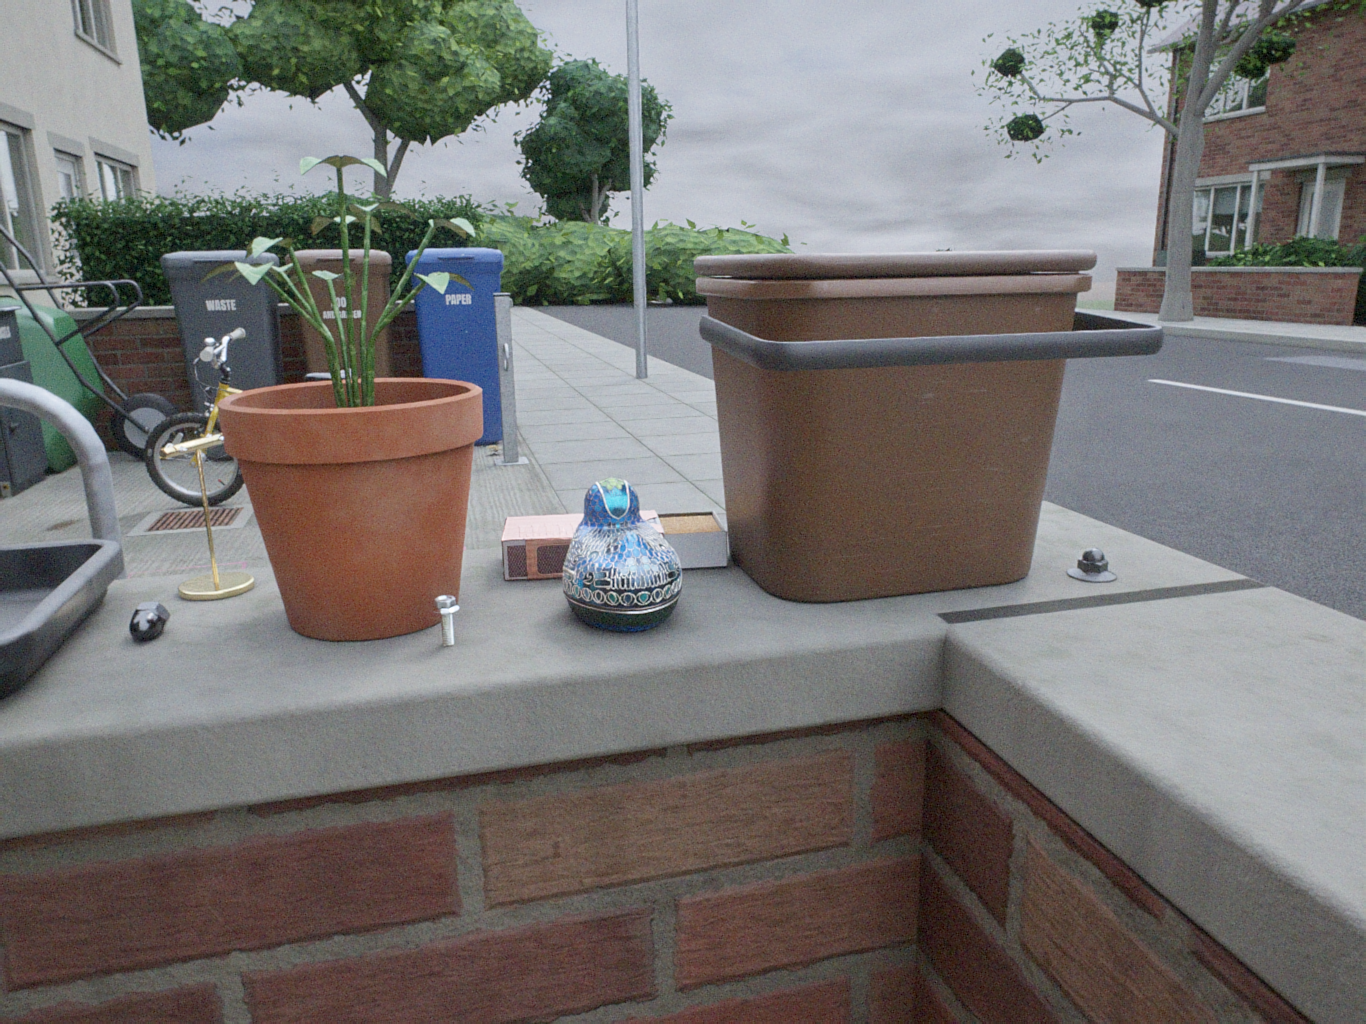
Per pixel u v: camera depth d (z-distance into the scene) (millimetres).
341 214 503
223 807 465
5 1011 475
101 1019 488
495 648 525
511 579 637
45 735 438
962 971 554
